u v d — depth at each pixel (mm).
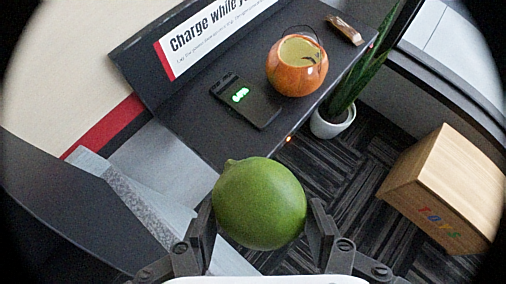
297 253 1214
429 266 1161
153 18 352
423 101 1143
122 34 328
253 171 141
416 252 1196
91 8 265
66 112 331
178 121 460
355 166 1401
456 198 899
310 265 1189
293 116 463
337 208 1304
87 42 292
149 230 417
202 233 130
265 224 132
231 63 518
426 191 967
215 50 502
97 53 315
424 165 960
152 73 404
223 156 430
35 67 251
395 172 1270
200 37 439
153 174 667
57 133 339
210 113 467
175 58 424
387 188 1212
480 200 890
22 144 250
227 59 523
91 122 383
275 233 135
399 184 1093
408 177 1048
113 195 417
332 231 125
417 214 1144
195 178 953
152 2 331
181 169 795
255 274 909
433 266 1160
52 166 287
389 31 996
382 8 948
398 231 1245
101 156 454
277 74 418
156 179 700
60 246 288
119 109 418
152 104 455
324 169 1395
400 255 1194
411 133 1360
